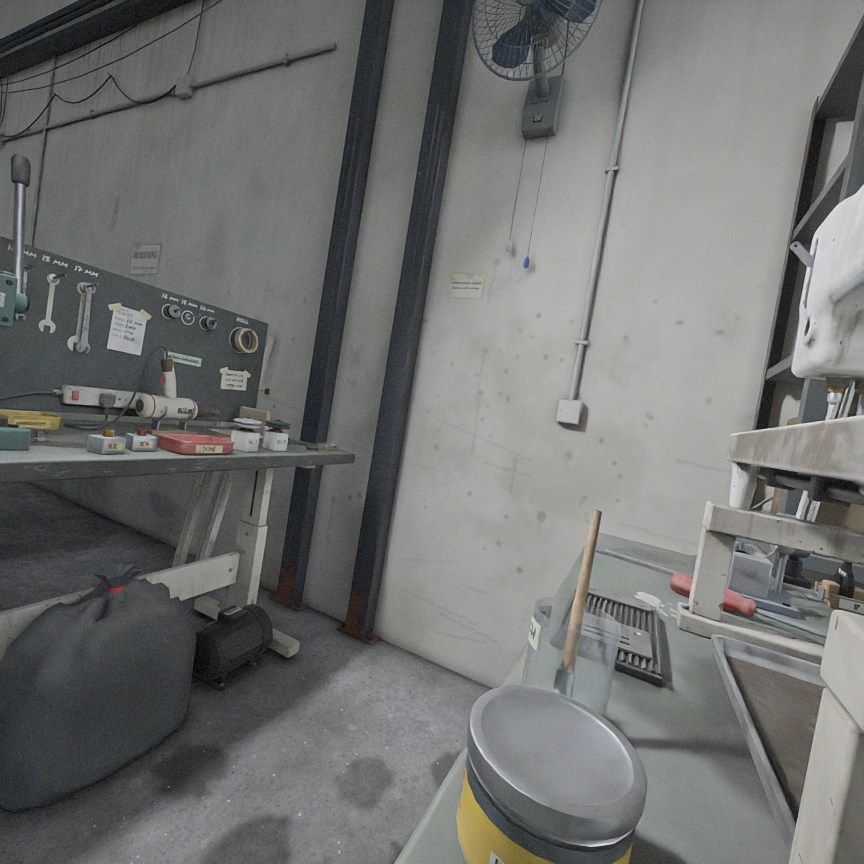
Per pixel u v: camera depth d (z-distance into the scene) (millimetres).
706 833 241
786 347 1304
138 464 963
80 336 1252
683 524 1402
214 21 2509
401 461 1863
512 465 1653
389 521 1864
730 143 1386
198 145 2529
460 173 1793
